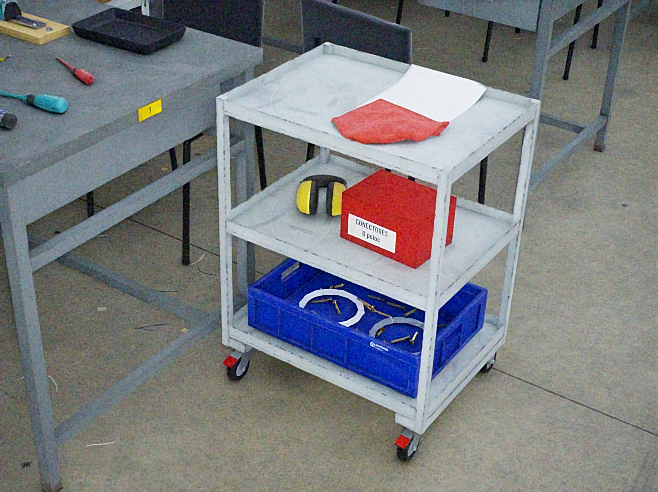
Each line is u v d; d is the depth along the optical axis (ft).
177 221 11.446
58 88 7.508
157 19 8.515
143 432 8.567
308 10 9.513
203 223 11.428
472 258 8.152
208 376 9.209
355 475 8.231
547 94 14.752
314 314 8.485
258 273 10.627
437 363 8.494
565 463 8.420
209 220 11.487
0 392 8.925
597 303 10.372
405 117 7.775
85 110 7.206
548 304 10.329
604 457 8.493
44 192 7.006
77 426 7.925
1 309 9.949
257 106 7.945
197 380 9.157
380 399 8.245
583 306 10.319
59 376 9.136
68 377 9.129
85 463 8.238
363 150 7.287
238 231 8.346
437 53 15.938
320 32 9.541
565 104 14.479
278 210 8.683
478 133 7.673
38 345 7.254
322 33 9.529
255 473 8.212
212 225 11.399
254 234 8.257
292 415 8.809
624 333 9.957
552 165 11.803
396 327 9.029
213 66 7.945
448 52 15.989
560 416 8.908
